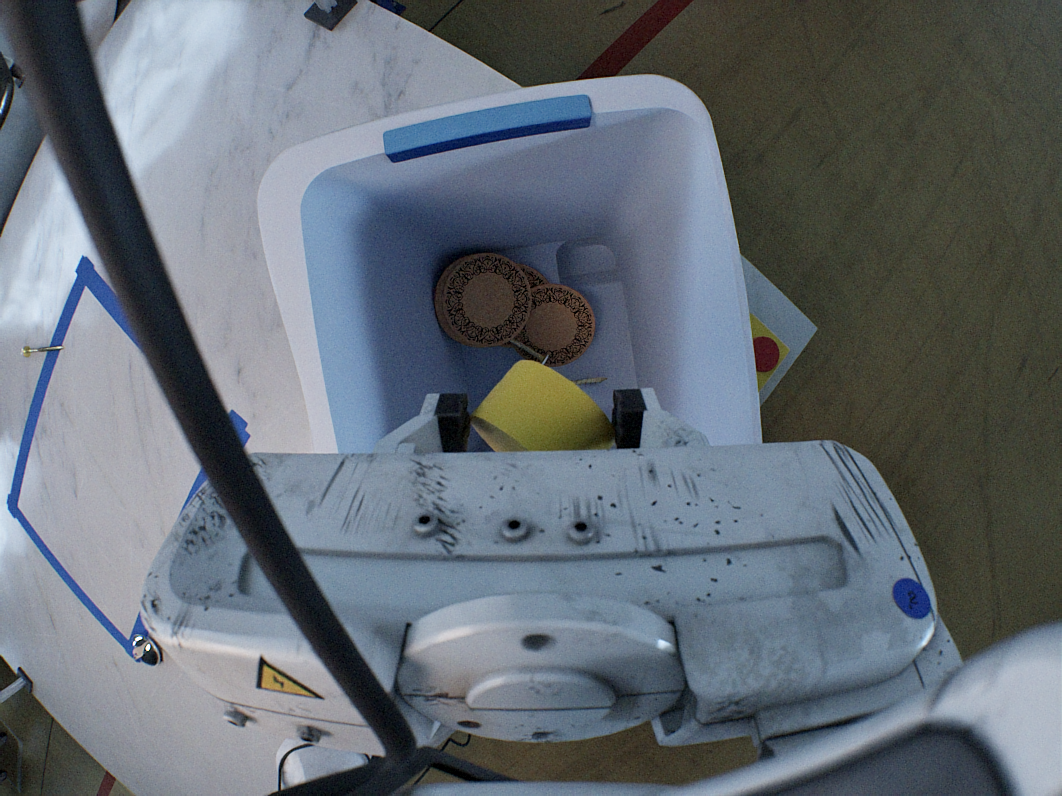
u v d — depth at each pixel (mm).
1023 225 1292
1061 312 1321
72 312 627
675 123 258
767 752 79
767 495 116
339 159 256
